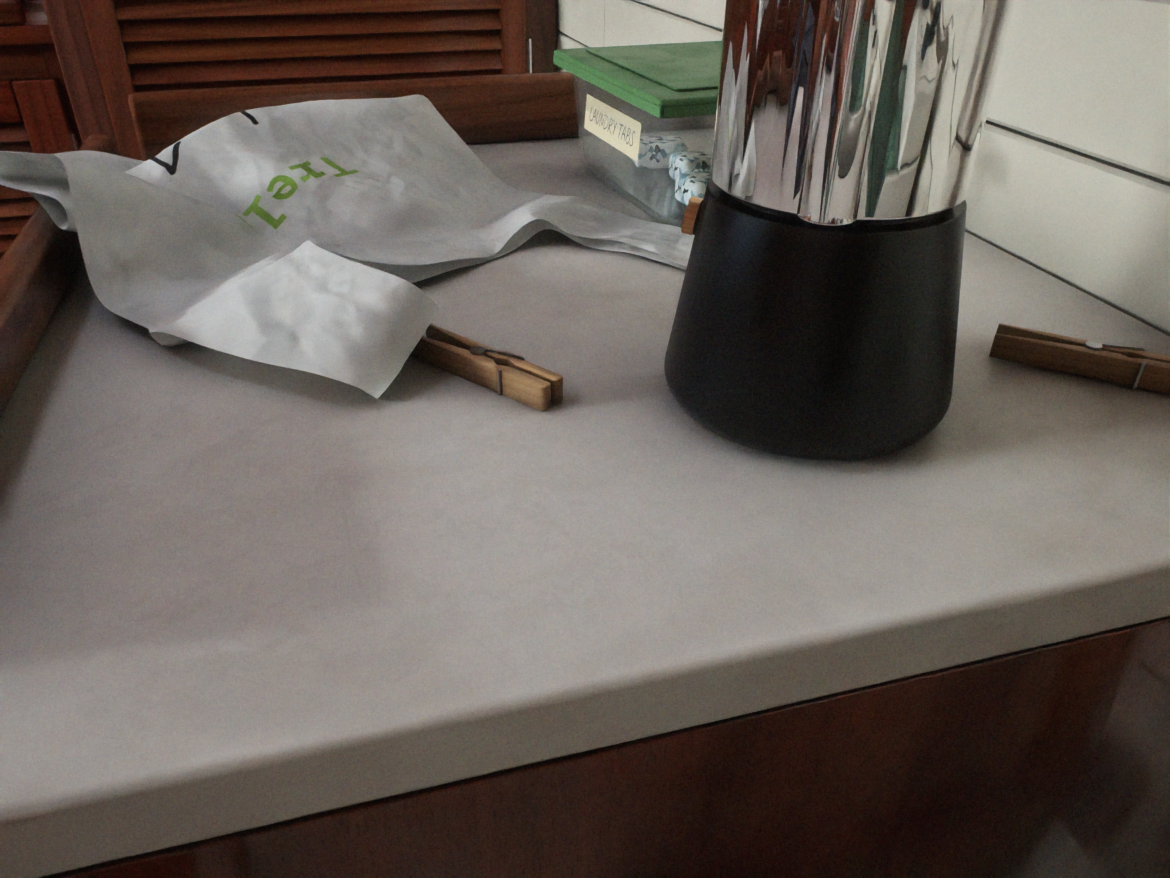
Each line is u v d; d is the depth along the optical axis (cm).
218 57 112.0
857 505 27.7
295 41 114.2
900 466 29.6
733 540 26.2
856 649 23.5
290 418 32.1
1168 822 34.8
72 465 29.4
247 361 35.8
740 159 26.9
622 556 25.6
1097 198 41.5
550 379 32.6
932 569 25.2
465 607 23.8
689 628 23.2
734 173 27.3
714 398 29.9
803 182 21.0
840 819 27.8
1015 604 24.4
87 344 37.1
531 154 62.9
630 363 35.8
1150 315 39.6
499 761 21.9
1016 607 24.5
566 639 22.8
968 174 26.6
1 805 18.7
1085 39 40.8
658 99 44.4
